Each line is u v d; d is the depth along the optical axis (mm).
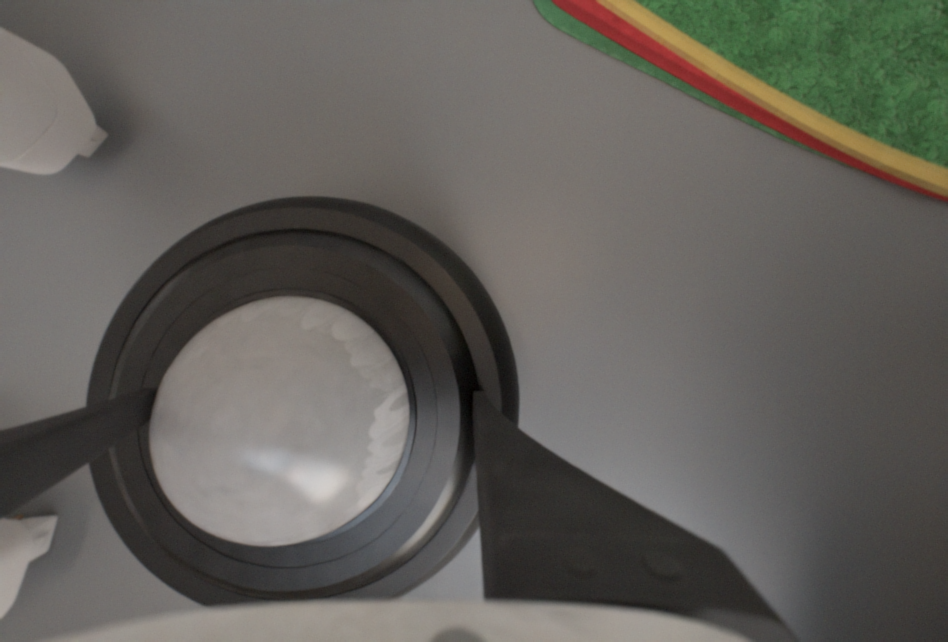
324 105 221
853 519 210
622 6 205
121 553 231
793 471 211
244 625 51
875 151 200
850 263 207
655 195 212
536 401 217
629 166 212
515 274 217
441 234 218
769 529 212
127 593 231
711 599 64
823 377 209
